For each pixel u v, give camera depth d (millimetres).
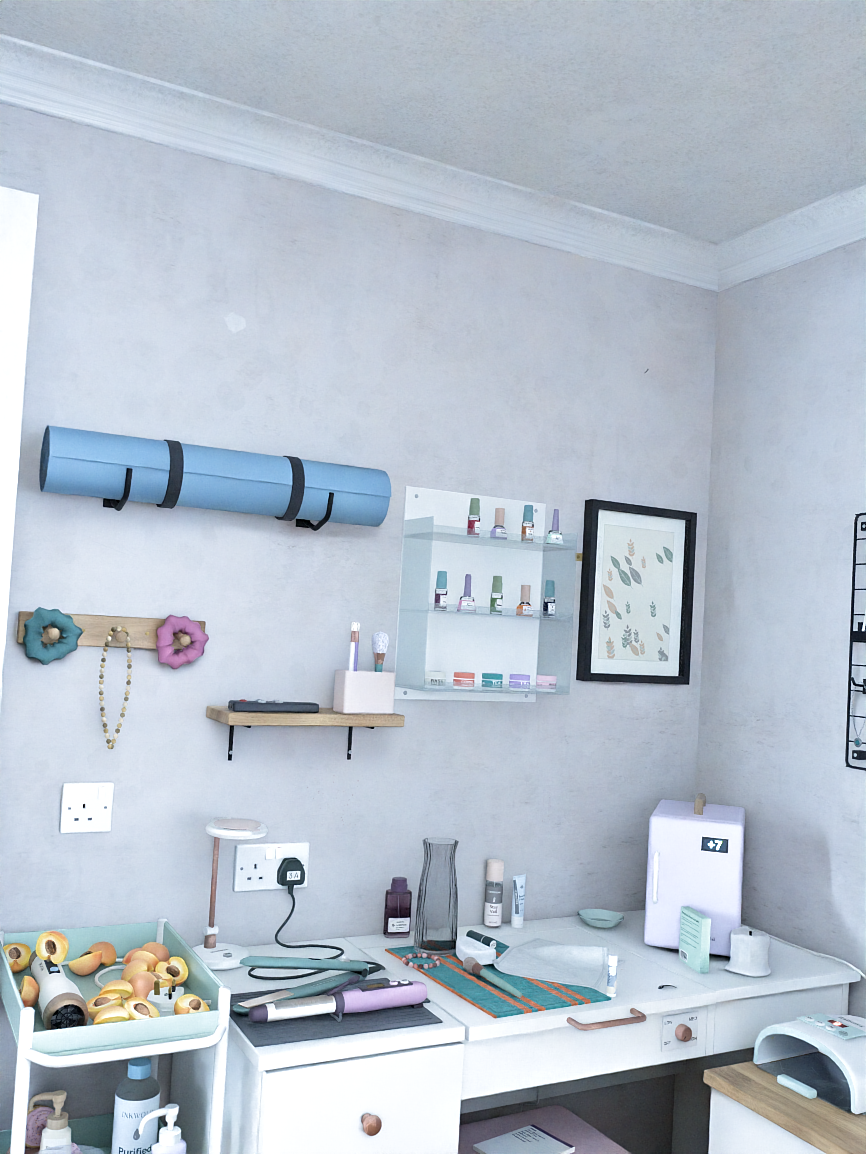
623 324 2399
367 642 2091
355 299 2089
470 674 2062
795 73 1700
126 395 1878
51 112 1817
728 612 2427
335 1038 1535
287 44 1699
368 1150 1532
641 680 2372
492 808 2220
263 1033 1529
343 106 1891
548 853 2285
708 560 2497
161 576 1903
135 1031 1456
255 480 1853
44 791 1804
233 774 1960
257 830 1790
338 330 2071
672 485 2460
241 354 1978
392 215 2129
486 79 1771
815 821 2164
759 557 2353
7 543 1618
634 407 2411
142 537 1888
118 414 1871
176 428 1919
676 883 2055
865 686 2027
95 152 1858
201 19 1642
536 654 2272
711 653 2466
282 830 2003
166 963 1691
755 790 2315
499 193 2192
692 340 2494
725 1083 1751
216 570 1950
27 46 1735
